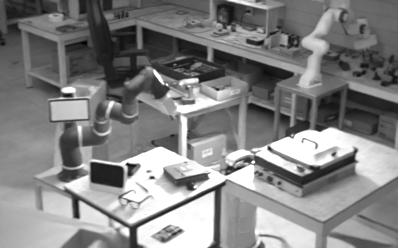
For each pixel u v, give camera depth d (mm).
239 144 5868
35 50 9318
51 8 10287
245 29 7477
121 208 3979
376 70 6318
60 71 7444
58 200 5672
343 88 6121
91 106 5497
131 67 6965
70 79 7709
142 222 3891
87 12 7107
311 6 7071
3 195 5734
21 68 8642
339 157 4221
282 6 7261
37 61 8898
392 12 6458
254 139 6809
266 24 7178
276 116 6155
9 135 6817
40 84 8133
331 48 6900
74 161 4586
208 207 5602
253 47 6868
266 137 6856
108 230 2840
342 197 4089
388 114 6298
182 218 5442
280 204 4034
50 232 2804
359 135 6386
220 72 5779
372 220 4928
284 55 6648
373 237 5229
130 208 3981
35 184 4695
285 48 6681
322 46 5844
